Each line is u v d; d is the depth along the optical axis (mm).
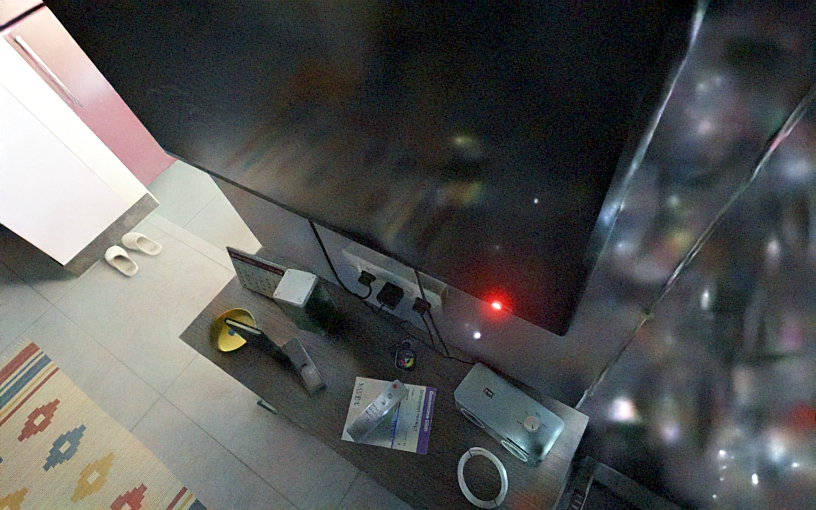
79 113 2037
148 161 2405
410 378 1030
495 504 840
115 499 1568
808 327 436
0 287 2239
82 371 1890
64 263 2125
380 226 501
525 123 271
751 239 394
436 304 858
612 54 210
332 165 451
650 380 693
